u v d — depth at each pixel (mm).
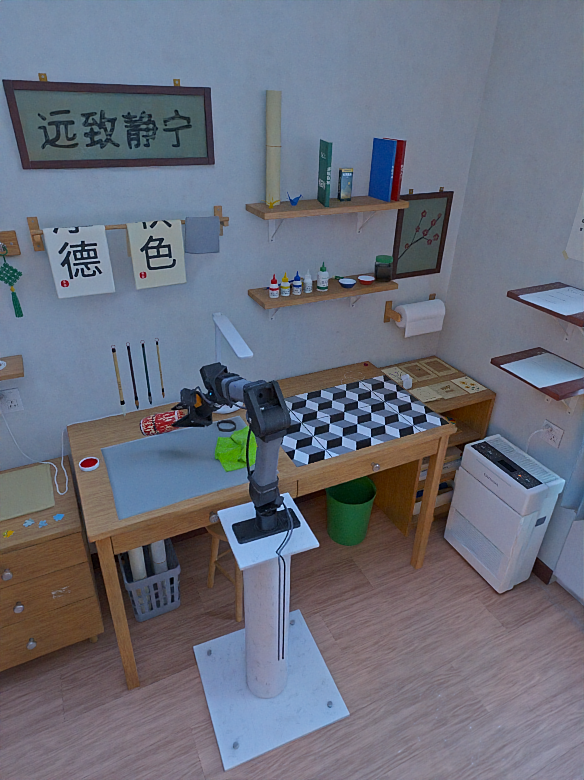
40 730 1702
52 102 1448
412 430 1893
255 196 1823
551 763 1652
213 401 1524
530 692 1839
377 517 2563
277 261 1975
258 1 1561
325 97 1774
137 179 1634
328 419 1945
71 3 1379
